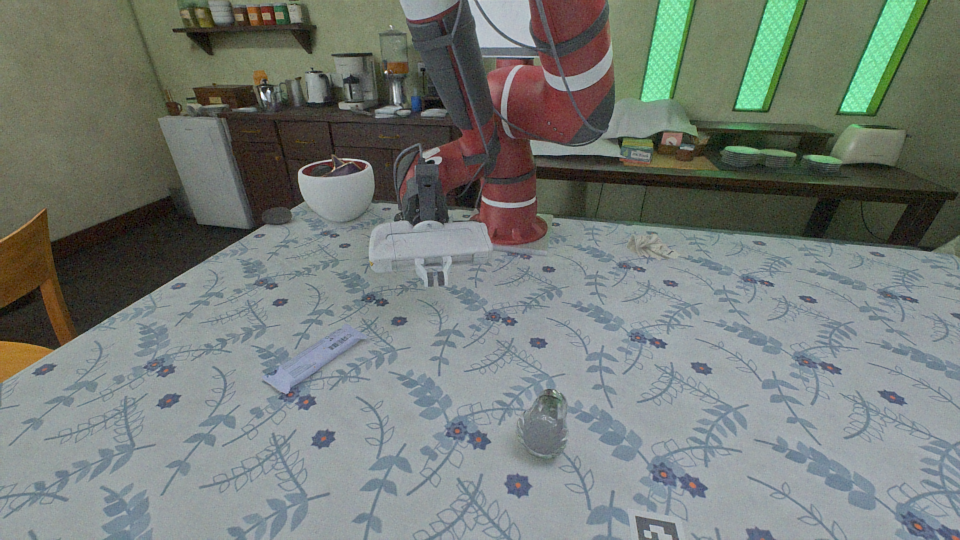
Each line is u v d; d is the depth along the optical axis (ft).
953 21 6.210
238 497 1.431
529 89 2.298
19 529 1.332
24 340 6.316
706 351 2.079
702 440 1.617
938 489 1.420
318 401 1.815
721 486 1.449
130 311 2.439
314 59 9.044
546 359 2.041
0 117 7.454
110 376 1.959
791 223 8.318
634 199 8.874
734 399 1.799
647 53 7.453
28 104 7.832
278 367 1.936
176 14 9.294
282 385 1.861
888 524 1.321
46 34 7.967
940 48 6.407
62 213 8.613
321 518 1.366
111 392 1.868
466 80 1.951
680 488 1.445
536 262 2.930
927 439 1.601
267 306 2.473
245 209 9.490
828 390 1.837
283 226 3.548
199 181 9.311
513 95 2.350
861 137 6.224
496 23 2.590
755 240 3.215
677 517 1.356
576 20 1.629
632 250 3.046
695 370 1.961
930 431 1.634
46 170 8.247
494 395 1.837
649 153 6.449
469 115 2.119
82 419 1.732
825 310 2.379
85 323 6.697
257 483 1.477
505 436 1.646
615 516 1.363
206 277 2.787
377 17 8.280
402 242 2.077
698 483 1.460
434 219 2.165
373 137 7.745
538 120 2.336
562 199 9.279
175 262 8.556
